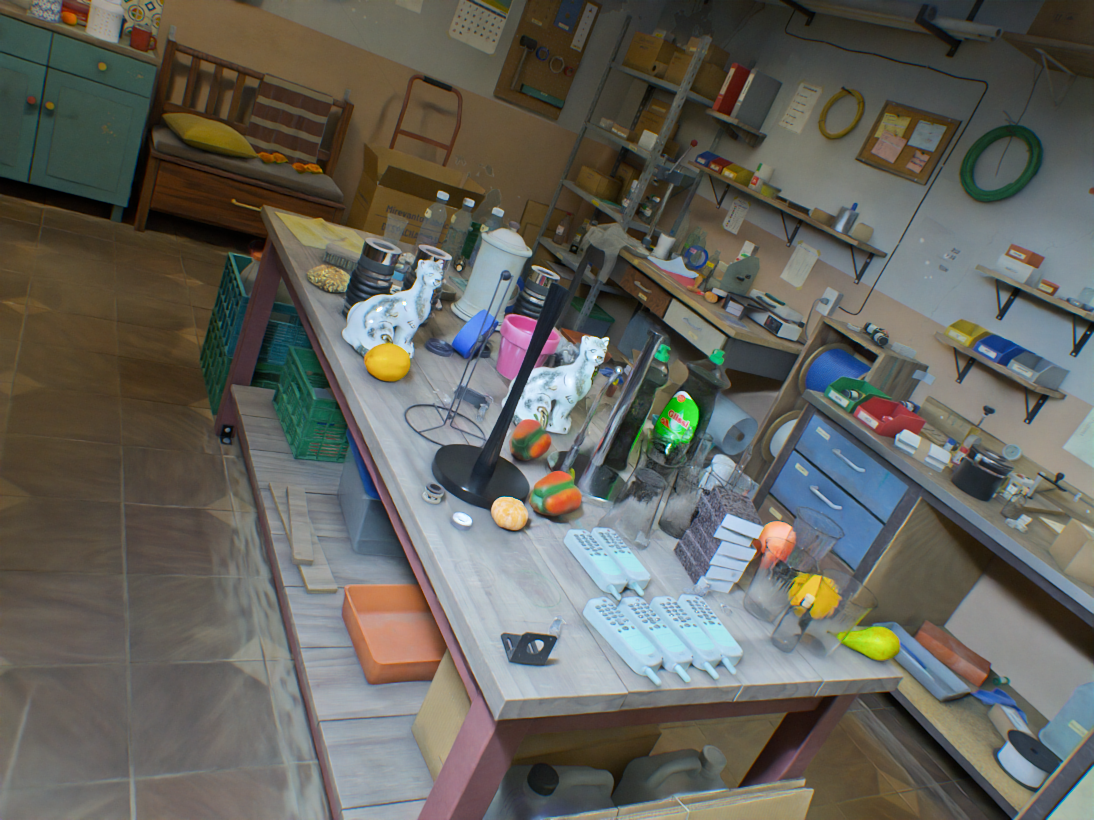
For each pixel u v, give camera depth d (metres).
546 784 1.270
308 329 2.026
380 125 4.694
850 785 2.324
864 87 3.690
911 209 3.399
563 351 2.123
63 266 3.323
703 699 1.166
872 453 2.649
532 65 4.862
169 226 4.211
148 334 3.090
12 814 1.387
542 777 1.280
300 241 2.250
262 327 2.532
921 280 3.314
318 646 1.723
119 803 1.474
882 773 2.432
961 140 3.257
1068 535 2.184
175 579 2.019
